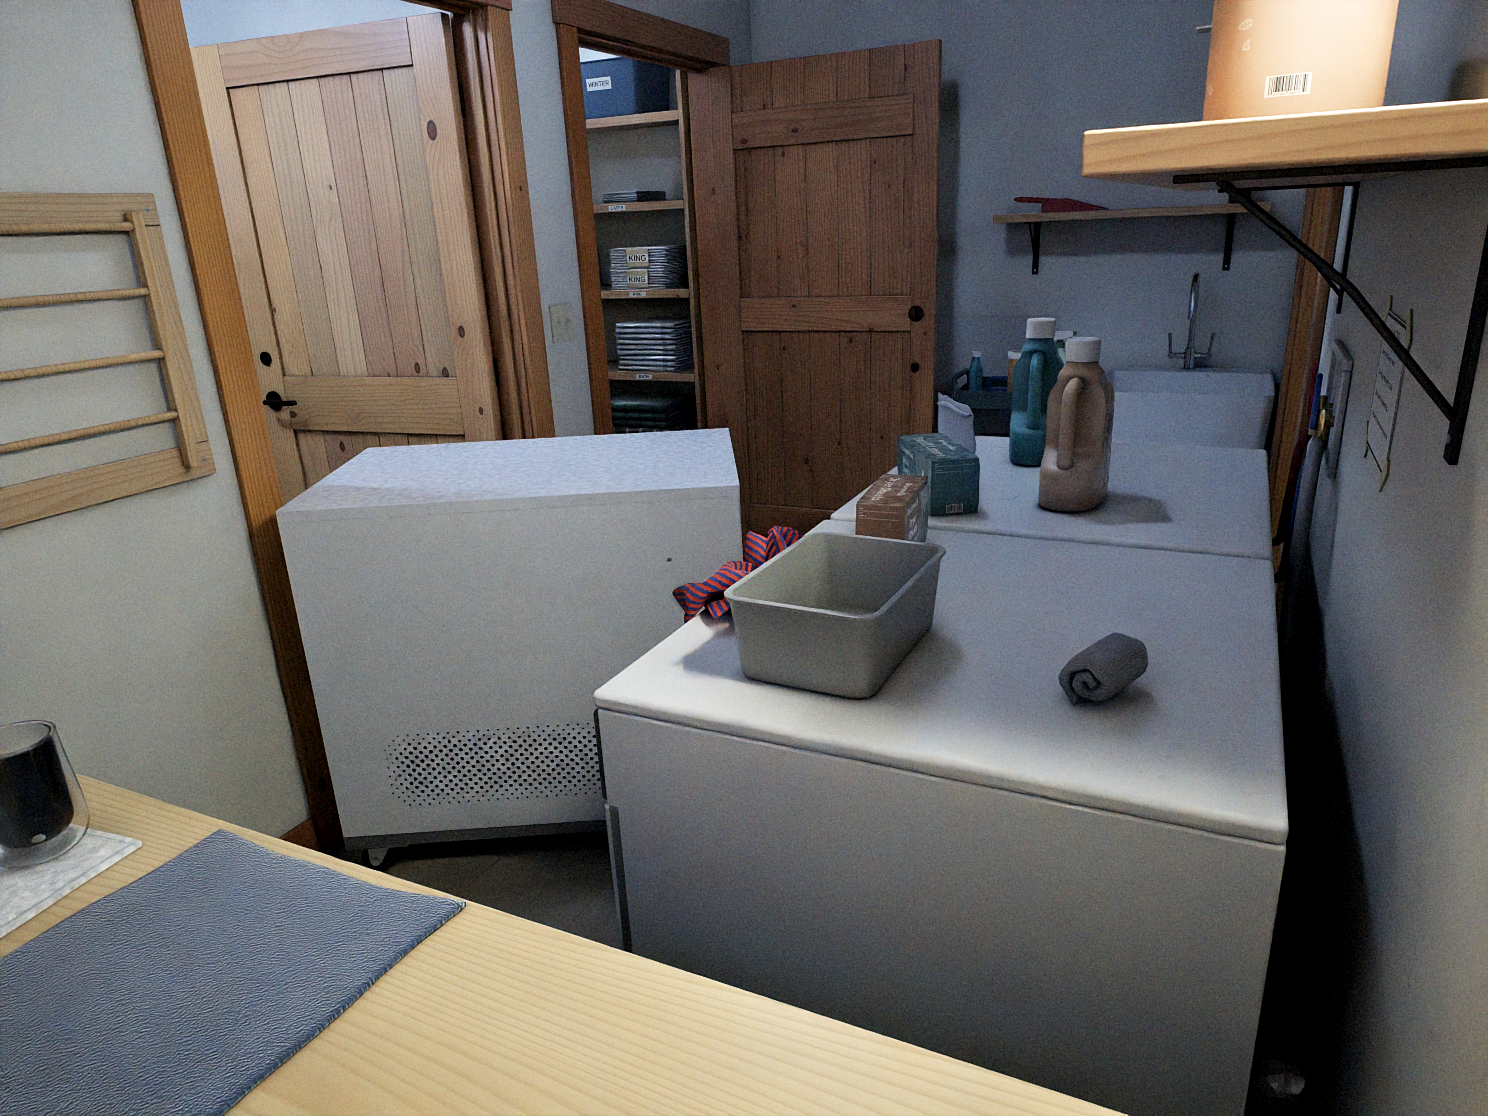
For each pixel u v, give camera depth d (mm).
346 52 2814
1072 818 855
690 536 2103
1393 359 1073
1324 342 1960
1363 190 1580
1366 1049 815
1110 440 1638
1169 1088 897
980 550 1443
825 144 3684
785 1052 674
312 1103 652
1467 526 686
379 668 2166
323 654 2149
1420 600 808
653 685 1067
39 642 1825
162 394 1986
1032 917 904
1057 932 898
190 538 2073
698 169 3966
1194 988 855
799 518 4211
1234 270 3572
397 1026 713
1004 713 971
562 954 776
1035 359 1855
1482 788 581
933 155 3512
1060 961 906
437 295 2982
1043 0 3571
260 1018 721
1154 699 984
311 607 2112
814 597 1236
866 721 968
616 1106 639
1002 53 3683
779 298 3939
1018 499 1689
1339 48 702
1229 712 952
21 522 1759
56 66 1750
